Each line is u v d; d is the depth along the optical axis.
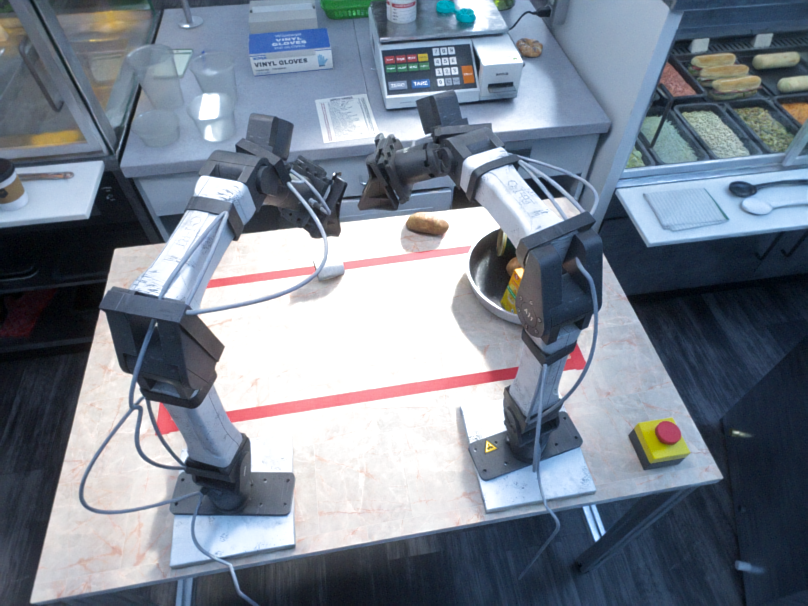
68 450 0.970
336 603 1.535
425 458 0.964
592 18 1.546
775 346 2.089
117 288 0.580
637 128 1.448
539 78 1.616
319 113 1.494
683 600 1.543
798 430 1.419
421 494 0.924
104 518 0.897
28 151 1.337
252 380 1.061
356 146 1.410
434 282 1.221
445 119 0.782
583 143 1.561
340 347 1.111
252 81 1.599
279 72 1.618
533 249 0.635
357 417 1.013
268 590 1.554
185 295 0.587
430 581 1.571
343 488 0.929
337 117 1.482
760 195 1.589
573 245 0.648
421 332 1.135
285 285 1.214
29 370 2.008
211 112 1.497
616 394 1.045
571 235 0.640
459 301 1.187
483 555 1.615
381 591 1.554
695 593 1.554
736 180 1.632
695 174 1.649
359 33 1.789
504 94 1.508
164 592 1.550
